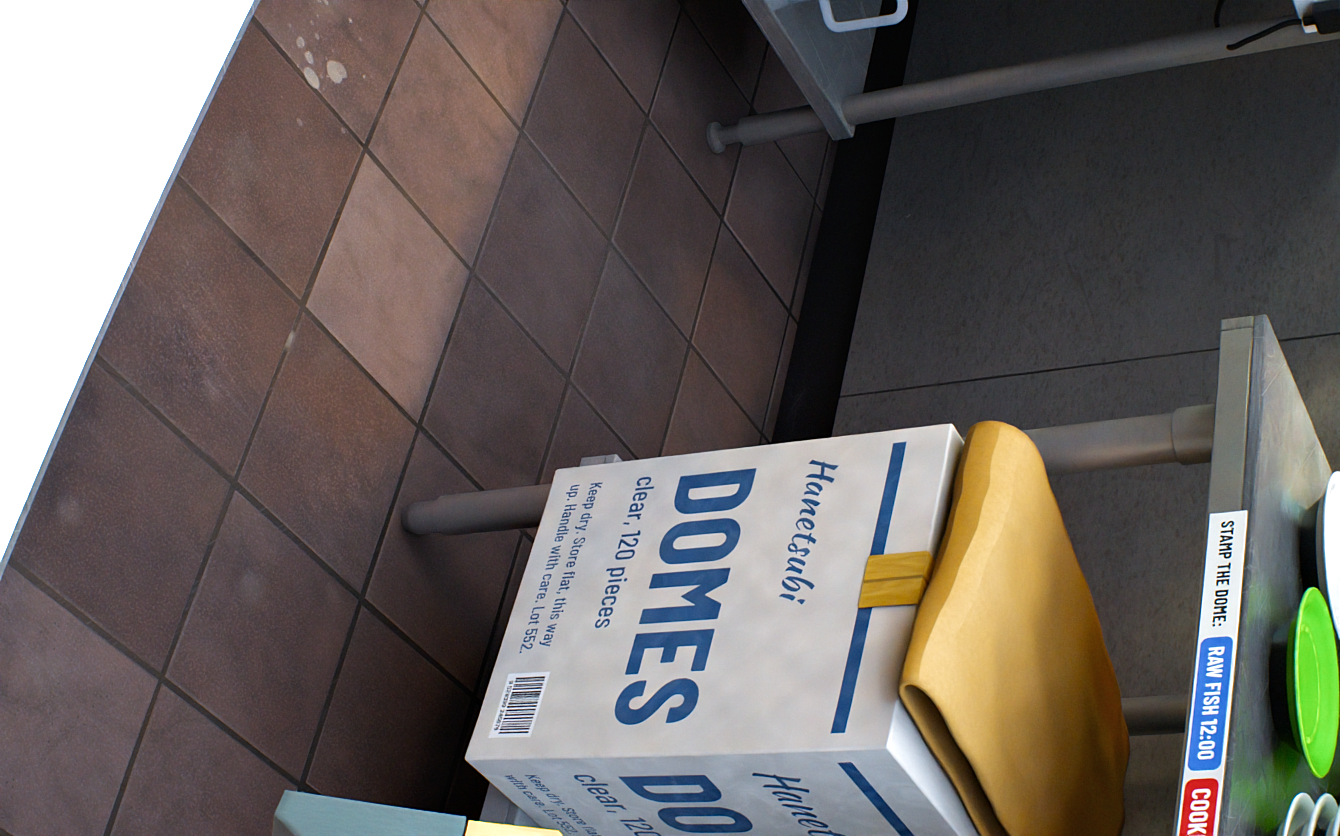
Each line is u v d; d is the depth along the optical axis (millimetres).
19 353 441
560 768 1614
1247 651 1425
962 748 1483
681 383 2544
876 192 2915
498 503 1959
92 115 468
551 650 1676
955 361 2583
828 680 1517
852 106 2561
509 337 2230
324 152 1988
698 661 1591
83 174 464
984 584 1506
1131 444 1632
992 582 1520
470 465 2144
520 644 1699
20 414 440
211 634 1777
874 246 2780
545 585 1728
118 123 476
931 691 1441
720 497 1691
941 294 2664
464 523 1983
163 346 1765
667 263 2545
